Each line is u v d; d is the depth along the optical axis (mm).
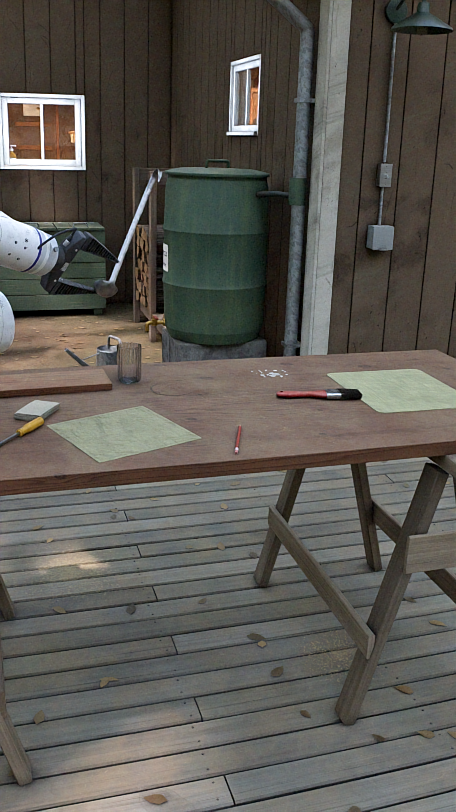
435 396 2068
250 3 4462
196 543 2851
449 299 4088
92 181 6538
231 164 5013
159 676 2132
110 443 1677
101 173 6544
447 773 1817
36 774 1777
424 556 1839
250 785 1769
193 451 1654
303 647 2276
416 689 2108
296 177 3754
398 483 3417
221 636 2316
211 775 1800
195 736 1916
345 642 2305
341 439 1749
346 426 1831
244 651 2250
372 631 1920
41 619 2366
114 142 6488
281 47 4046
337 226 3778
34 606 2430
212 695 2065
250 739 1921
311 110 3730
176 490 3277
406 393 2085
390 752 1880
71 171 6463
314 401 2001
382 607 1899
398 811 1707
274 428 1803
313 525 3015
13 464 1557
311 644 2291
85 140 6423
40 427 1760
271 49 4188
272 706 2034
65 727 1928
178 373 2202
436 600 2534
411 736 1935
